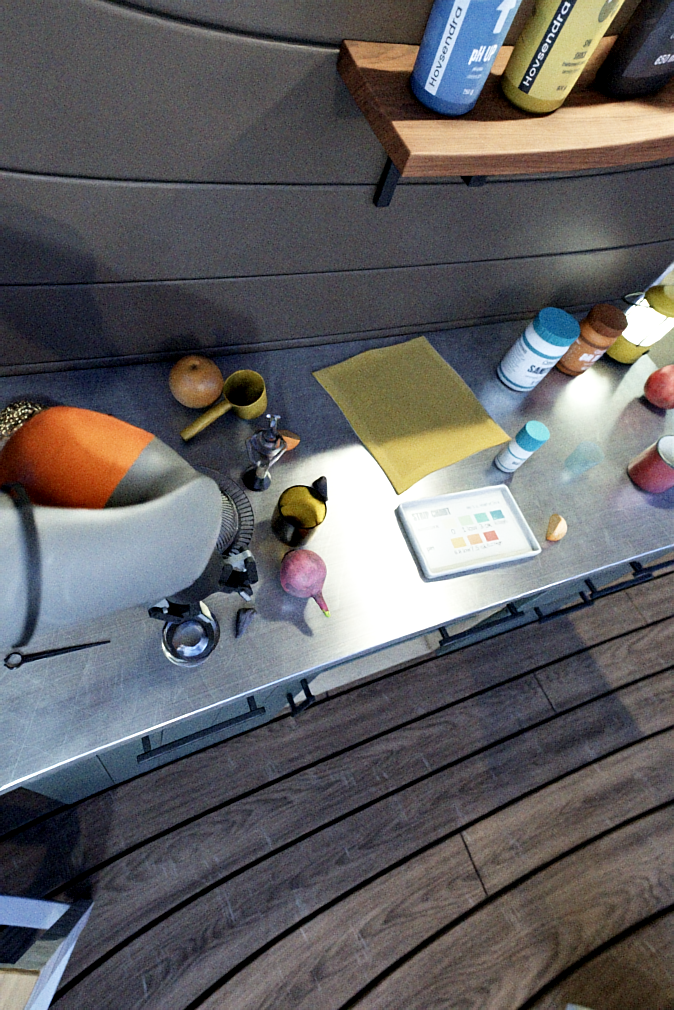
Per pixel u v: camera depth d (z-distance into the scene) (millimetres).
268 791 1503
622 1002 1510
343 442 1012
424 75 638
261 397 931
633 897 1616
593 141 703
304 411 1028
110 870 1353
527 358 1129
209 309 946
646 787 1770
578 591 1495
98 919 1315
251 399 991
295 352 1100
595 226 1149
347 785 1557
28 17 589
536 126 694
